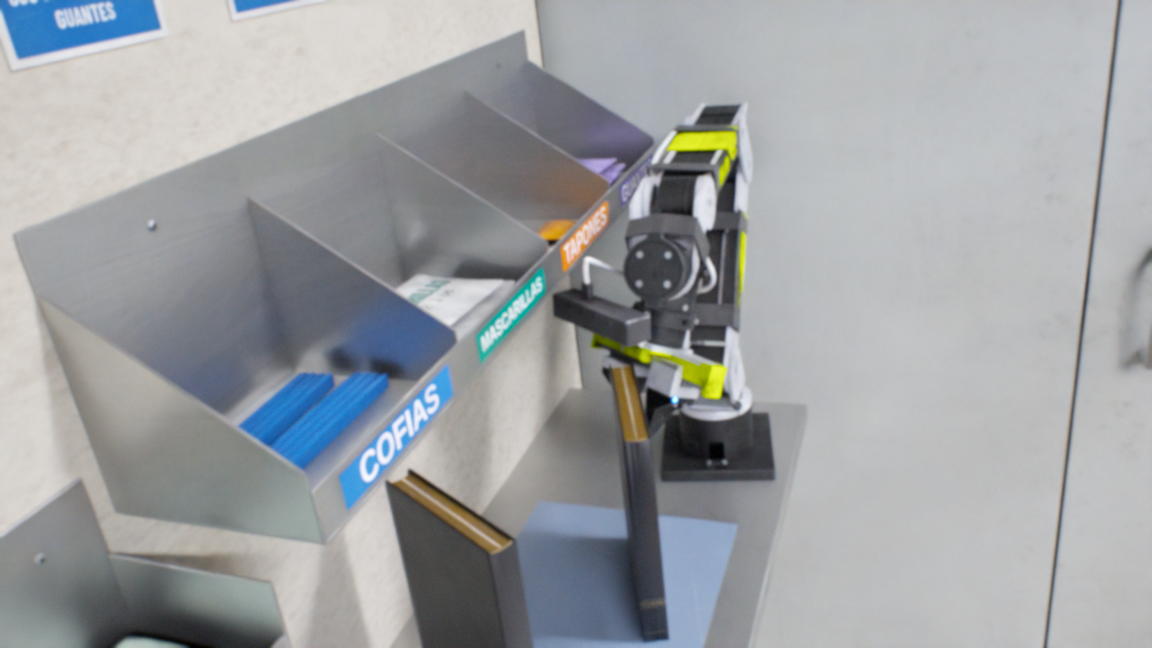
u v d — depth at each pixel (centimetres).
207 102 68.7
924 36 110.5
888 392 130.7
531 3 124.4
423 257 93.5
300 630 81.5
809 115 118.9
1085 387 120.9
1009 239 116.6
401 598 97.6
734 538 104.9
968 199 116.4
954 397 127.6
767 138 121.9
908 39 111.2
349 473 57.7
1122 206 110.7
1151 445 121.0
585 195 106.5
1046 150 111.0
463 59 105.9
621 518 110.5
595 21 123.4
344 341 75.2
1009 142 112.0
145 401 56.2
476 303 82.7
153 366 64.3
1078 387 121.2
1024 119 110.5
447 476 106.4
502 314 78.3
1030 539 132.4
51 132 56.4
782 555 148.3
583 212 107.5
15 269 54.5
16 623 55.0
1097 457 124.2
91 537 59.9
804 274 127.8
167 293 65.2
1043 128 110.1
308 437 65.6
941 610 142.3
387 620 95.1
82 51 58.0
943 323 123.9
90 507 59.7
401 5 93.6
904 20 110.5
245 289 72.8
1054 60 106.9
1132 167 108.6
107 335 60.5
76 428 58.9
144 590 61.3
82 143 58.6
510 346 121.8
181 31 66.0
